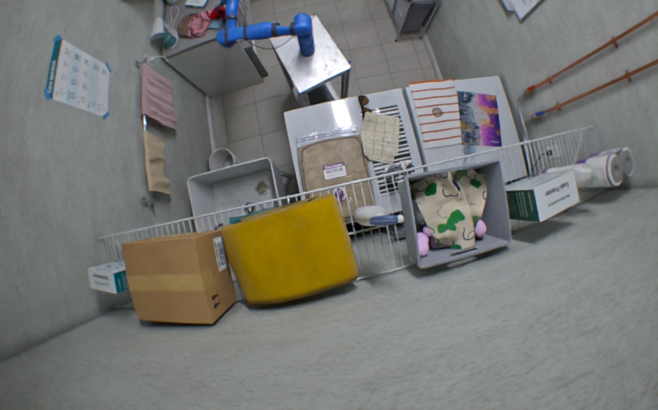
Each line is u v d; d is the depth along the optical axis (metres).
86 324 0.610
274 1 2.571
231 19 1.256
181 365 0.414
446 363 0.317
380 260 1.019
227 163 2.454
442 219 0.774
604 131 0.811
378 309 0.581
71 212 0.720
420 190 0.787
